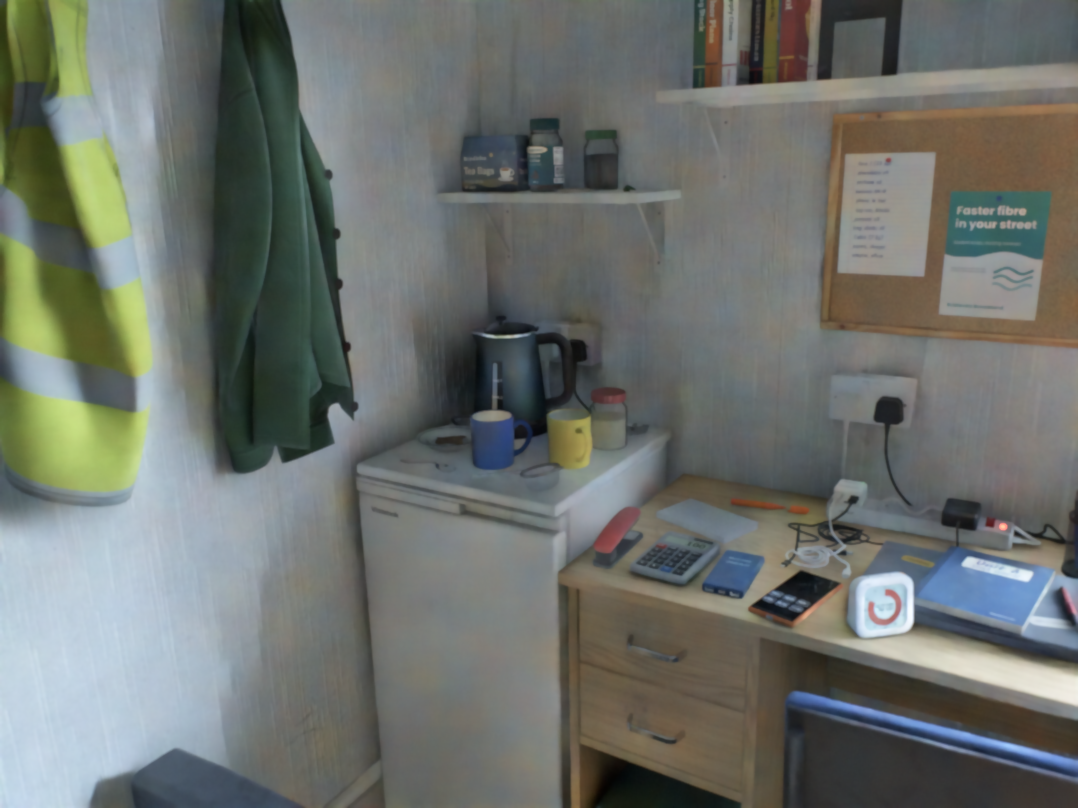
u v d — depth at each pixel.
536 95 1.859
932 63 1.457
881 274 1.568
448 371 1.959
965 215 1.475
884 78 1.297
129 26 1.231
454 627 1.636
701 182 1.714
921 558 1.397
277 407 1.354
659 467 1.803
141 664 1.373
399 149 1.735
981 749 0.877
